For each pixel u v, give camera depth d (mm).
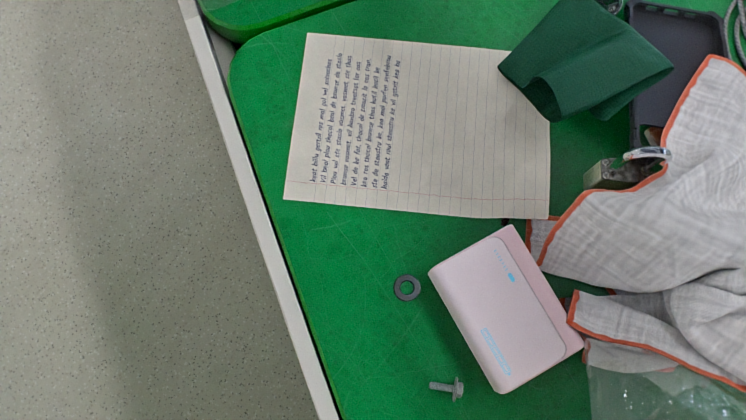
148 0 1386
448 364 416
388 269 432
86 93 1332
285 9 482
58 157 1297
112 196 1275
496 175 445
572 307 399
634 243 366
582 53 421
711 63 442
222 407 1172
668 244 348
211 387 1181
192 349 1199
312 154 452
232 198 1272
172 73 1341
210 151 1297
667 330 382
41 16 1379
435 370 415
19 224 1262
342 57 471
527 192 436
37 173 1288
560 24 450
